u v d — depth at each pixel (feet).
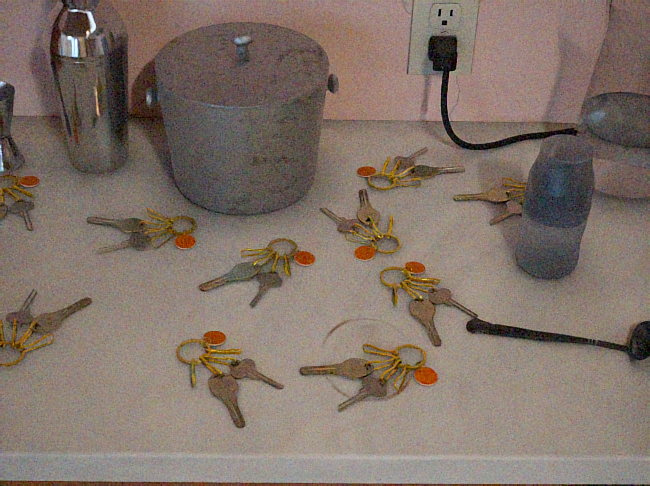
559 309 3.327
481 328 3.235
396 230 3.621
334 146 4.013
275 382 3.046
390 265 3.476
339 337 3.207
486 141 4.063
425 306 3.303
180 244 3.522
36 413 2.944
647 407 3.011
